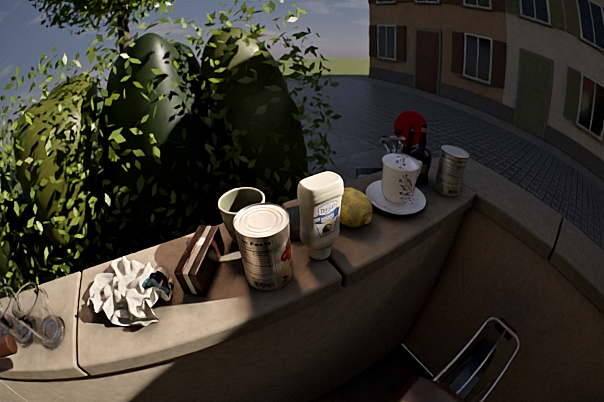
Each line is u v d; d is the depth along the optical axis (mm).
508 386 524
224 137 1606
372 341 812
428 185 660
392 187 544
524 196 596
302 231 428
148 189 1281
